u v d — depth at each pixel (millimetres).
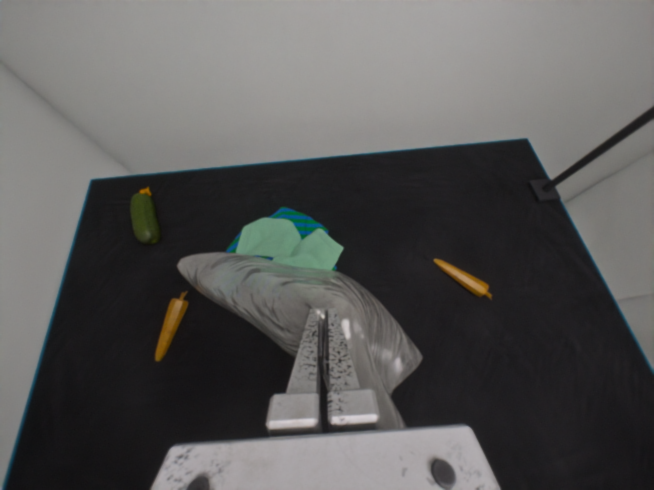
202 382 472
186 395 464
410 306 529
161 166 920
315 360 110
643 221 1164
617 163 1180
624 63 708
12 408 537
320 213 610
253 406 458
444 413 457
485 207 621
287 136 843
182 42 562
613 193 1274
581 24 603
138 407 456
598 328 516
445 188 641
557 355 496
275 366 483
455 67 674
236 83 659
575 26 606
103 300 527
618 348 502
